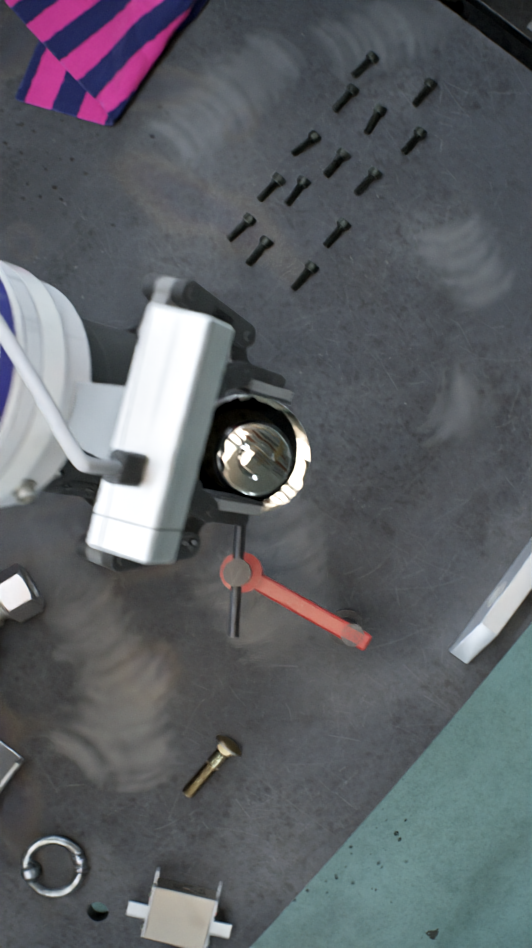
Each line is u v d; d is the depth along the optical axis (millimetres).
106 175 953
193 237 950
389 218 952
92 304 946
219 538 936
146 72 945
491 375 944
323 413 942
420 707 928
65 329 456
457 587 934
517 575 897
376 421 942
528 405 943
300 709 928
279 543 936
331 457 940
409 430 941
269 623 932
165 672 929
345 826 922
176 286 540
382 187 953
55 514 936
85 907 917
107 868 919
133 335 525
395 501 938
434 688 929
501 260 950
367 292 948
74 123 956
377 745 926
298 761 925
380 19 963
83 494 516
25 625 931
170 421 425
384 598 933
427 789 1772
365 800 924
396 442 941
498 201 953
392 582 934
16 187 952
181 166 954
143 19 940
